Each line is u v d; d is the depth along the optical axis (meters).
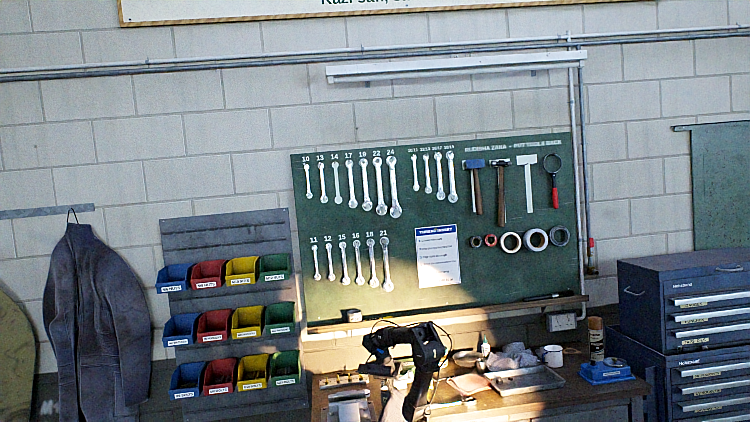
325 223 2.447
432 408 2.040
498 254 2.560
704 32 2.645
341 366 2.544
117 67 2.323
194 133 2.383
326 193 2.437
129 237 2.381
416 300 2.527
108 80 2.323
